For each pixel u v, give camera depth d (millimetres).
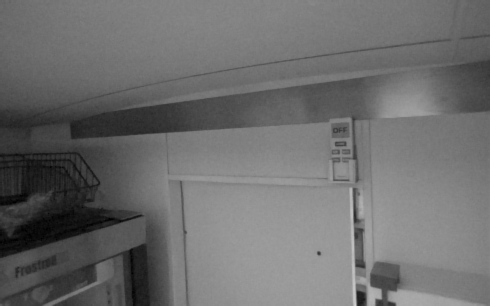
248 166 825
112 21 353
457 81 577
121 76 644
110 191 1136
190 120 917
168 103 959
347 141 664
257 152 808
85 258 728
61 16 335
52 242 668
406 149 629
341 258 768
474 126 569
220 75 681
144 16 342
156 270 1032
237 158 841
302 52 506
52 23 353
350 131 661
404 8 325
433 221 612
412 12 336
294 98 745
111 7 316
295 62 578
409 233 635
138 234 858
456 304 496
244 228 911
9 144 1153
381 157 654
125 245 822
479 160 568
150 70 606
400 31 400
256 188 883
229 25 375
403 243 642
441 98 591
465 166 580
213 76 689
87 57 497
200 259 1006
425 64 599
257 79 744
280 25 377
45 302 736
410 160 626
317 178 725
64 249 687
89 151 1190
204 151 899
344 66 618
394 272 540
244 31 398
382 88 644
